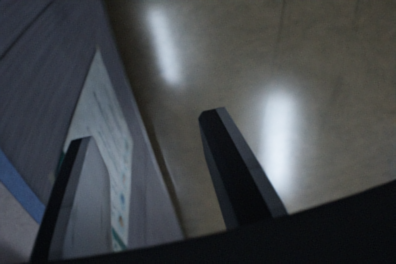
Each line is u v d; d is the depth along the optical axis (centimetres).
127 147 97.6
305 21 113.9
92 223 7.8
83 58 69.2
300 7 109.7
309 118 149.3
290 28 115.8
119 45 114.6
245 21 112.7
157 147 153.0
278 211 5.7
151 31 112.2
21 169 37.7
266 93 136.9
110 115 84.5
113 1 102.2
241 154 7.5
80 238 6.6
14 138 37.2
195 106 138.3
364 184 195.8
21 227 36.4
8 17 37.6
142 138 124.7
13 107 37.9
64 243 5.7
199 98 135.6
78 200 7.2
